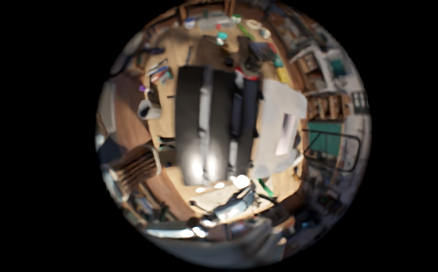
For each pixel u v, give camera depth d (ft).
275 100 1.401
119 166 0.606
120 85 2.252
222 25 1.011
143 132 3.253
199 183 0.559
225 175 0.652
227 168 0.641
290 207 6.456
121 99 2.497
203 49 1.058
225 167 0.630
